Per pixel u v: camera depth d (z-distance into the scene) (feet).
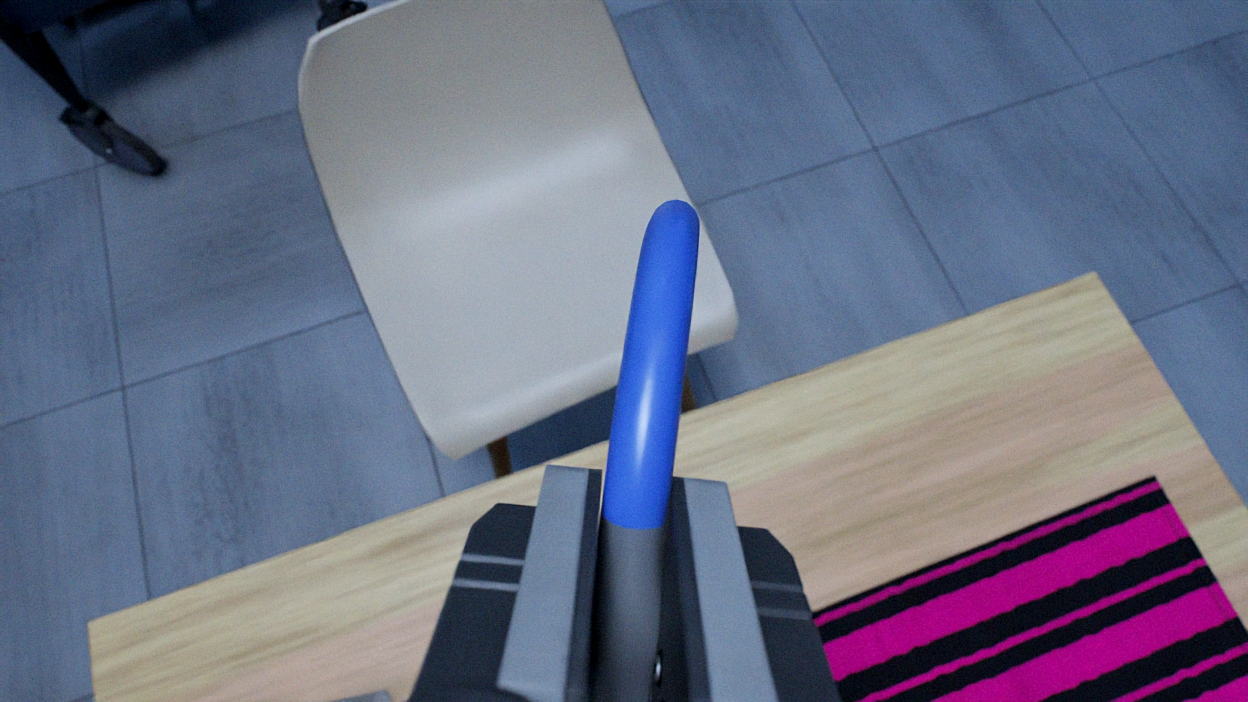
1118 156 5.923
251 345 5.482
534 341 3.163
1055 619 1.741
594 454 1.899
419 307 3.212
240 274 5.687
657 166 3.356
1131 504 1.830
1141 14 6.413
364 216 3.227
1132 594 1.757
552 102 3.321
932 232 5.714
